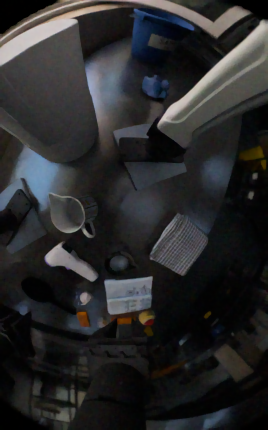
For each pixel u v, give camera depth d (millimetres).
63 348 273
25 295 244
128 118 257
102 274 323
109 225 303
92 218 260
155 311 435
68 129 136
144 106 259
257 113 1704
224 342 1357
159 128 136
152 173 296
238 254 2111
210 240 1635
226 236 1773
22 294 239
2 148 178
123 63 190
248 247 2266
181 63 236
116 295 344
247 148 1634
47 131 109
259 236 2464
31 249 241
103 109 230
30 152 194
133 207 314
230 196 1621
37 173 215
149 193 320
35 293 256
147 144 240
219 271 1953
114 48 149
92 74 180
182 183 346
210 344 1200
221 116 69
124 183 294
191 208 374
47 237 254
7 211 172
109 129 251
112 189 288
